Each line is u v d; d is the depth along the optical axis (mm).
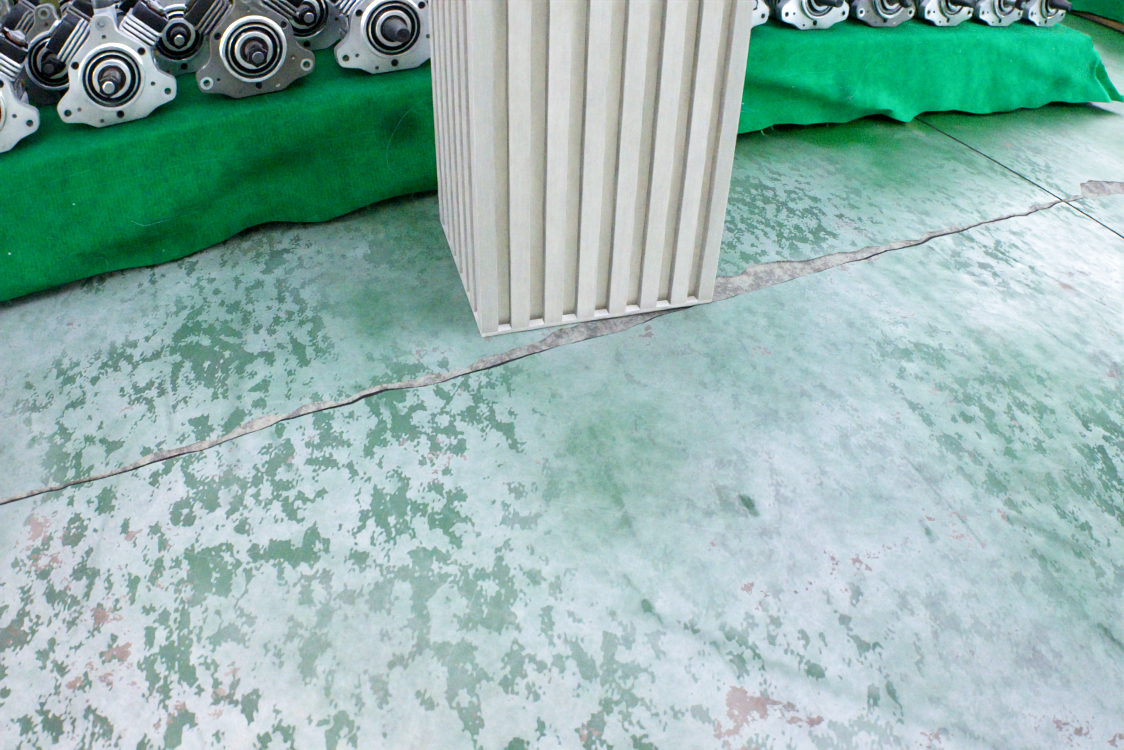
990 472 654
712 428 696
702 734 471
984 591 553
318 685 490
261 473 638
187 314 815
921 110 1335
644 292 815
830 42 1199
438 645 519
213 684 483
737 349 787
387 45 958
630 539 597
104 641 500
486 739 466
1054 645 511
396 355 767
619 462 661
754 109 1173
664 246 800
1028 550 583
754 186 1084
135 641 503
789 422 704
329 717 472
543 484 640
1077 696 475
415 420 695
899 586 560
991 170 1188
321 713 474
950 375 762
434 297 847
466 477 644
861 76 1246
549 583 563
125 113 864
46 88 920
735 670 508
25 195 795
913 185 1118
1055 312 862
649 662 513
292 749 452
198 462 644
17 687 461
